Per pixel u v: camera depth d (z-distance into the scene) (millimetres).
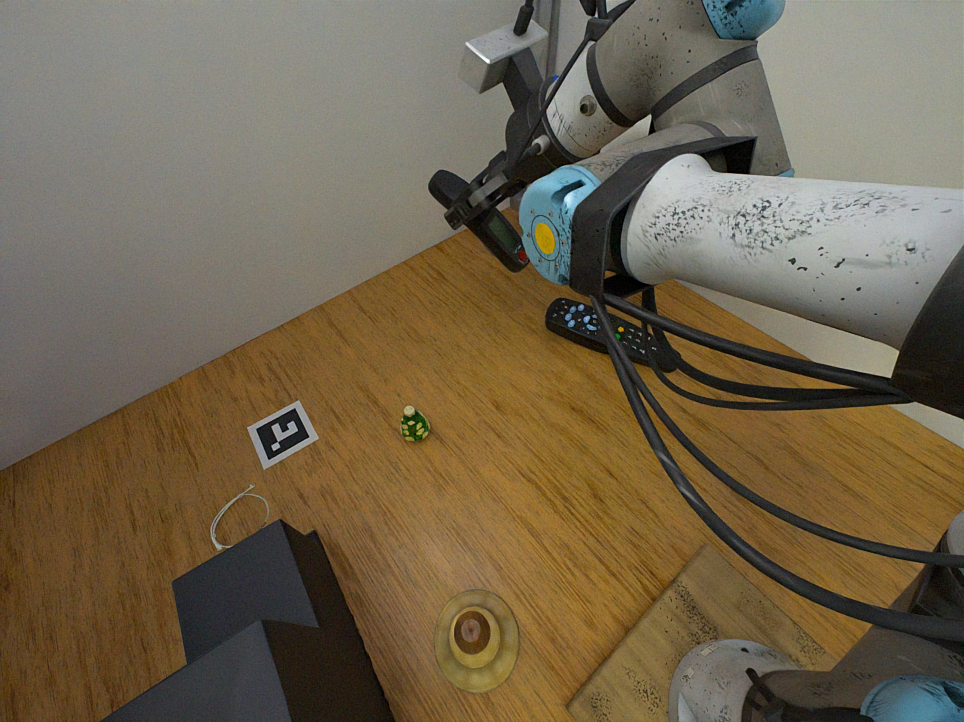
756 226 148
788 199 143
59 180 375
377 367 574
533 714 346
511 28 318
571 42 576
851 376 139
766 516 434
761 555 148
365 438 508
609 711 333
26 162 355
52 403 491
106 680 371
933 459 464
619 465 474
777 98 431
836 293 132
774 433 490
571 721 342
